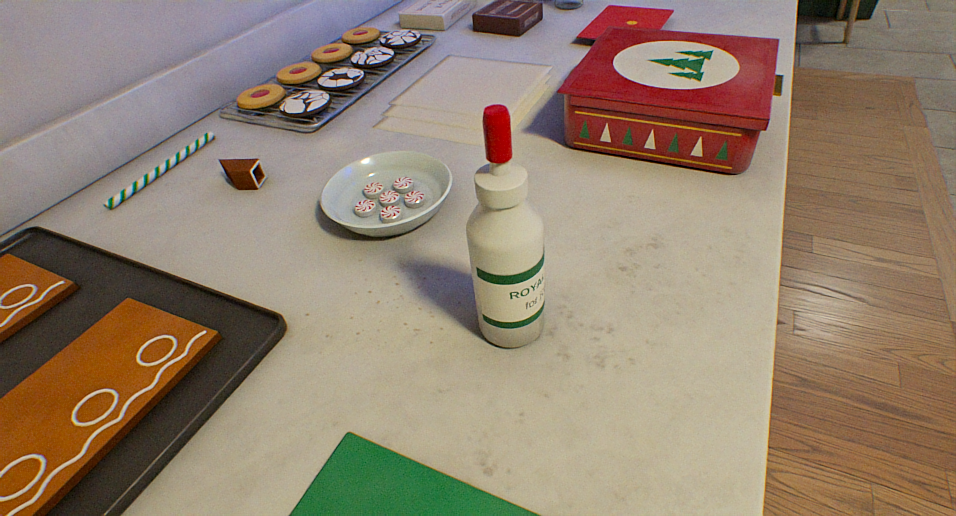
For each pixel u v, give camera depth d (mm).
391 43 742
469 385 328
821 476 986
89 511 281
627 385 319
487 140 254
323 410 322
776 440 1045
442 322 369
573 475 280
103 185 551
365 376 339
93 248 449
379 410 319
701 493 267
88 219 504
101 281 426
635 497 268
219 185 531
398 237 444
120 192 520
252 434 313
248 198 509
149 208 510
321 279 412
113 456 305
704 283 377
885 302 1286
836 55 2379
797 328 1248
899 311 1262
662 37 566
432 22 826
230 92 683
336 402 326
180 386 339
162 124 609
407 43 742
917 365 1148
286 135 602
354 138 583
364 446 298
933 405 1075
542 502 270
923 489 955
